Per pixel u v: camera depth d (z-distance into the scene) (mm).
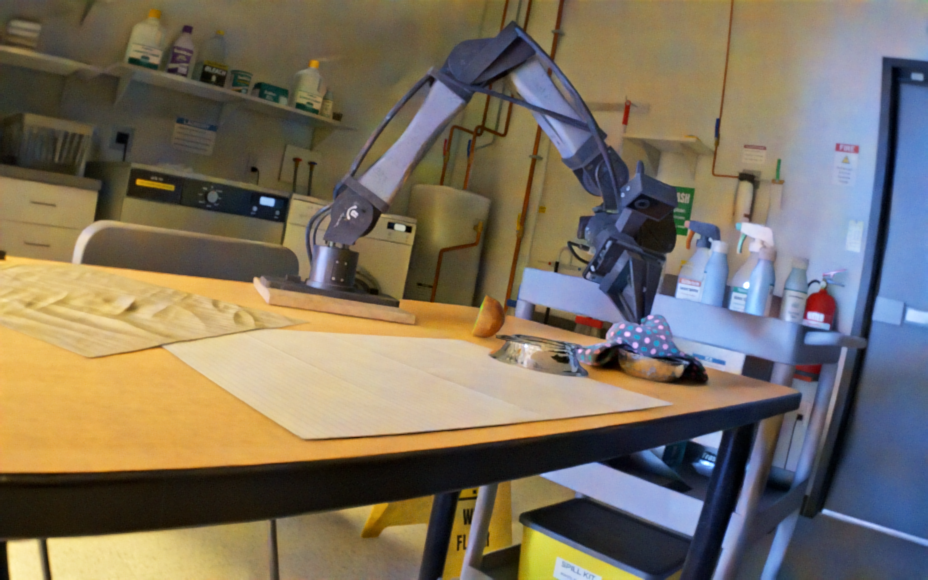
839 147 2733
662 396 672
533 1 4050
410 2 3874
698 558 943
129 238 953
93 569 1306
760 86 3019
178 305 648
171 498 243
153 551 1484
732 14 3125
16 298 486
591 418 506
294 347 555
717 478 941
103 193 2299
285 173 3500
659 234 956
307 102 3303
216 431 305
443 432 391
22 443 222
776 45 2957
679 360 811
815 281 2704
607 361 798
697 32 3266
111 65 2551
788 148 2914
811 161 2832
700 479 1425
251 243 1156
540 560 1445
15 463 203
